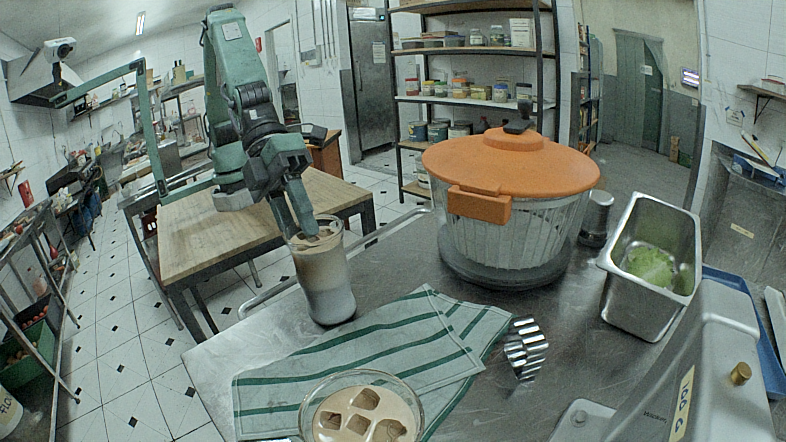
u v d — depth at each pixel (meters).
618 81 4.115
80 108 3.414
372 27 3.530
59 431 0.572
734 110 0.934
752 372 0.058
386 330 0.410
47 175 2.135
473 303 0.451
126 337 1.372
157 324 1.530
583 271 0.479
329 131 2.155
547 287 0.460
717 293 0.111
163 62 4.756
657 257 0.458
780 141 0.694
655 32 3.117
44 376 0.651
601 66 3.688
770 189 0.624
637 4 3.097
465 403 0.303
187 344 1.417
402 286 0.501
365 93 3.786
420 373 0.347
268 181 0.399
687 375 0.096
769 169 0.690
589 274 0.469
